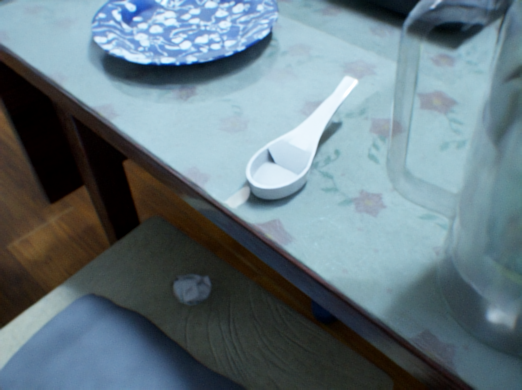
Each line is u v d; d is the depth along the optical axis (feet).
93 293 2.234
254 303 2.269
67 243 4.518
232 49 1.698
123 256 2.484
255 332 2.170
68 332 2.025
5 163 5.301
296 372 2.041
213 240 4.468
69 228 4.639
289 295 4.047
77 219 4.712
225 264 2.433
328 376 2.023
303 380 2.017
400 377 3.549
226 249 4.393
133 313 2.064
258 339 2.147
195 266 2.423
